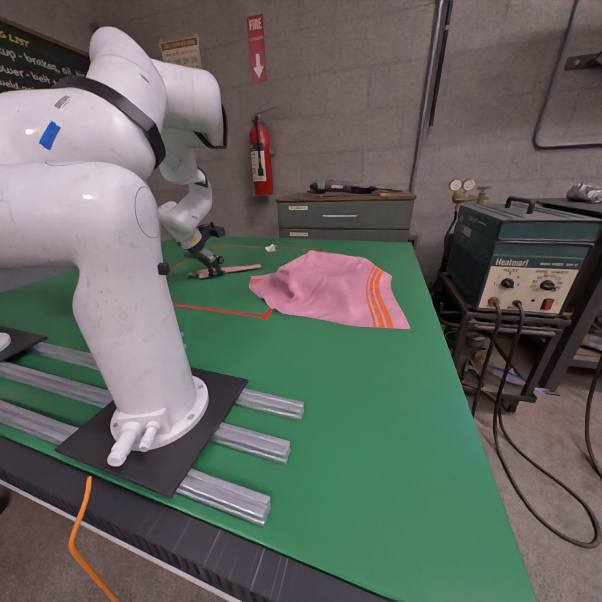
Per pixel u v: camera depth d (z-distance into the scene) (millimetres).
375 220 1393
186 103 397
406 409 386
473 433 347
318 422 372
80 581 747
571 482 927
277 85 1598
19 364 522
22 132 251
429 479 297
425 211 1674
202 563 242
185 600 704
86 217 212
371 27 1376
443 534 252
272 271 974
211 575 247
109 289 242
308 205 1454
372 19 1362
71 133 254
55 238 218
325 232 1493
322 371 468
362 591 222
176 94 389
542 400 1255
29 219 210
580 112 1303
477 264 1009
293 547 248
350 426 364
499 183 1511
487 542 245
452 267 1303
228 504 266
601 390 1296
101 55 291
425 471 305
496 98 1363
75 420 392
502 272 925
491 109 1386
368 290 761
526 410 1208
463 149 1489
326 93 1549
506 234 873
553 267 877
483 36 1282
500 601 212
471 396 1294
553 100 1310
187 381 345
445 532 253
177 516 277
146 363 287
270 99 1640
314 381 446
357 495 286
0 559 798
